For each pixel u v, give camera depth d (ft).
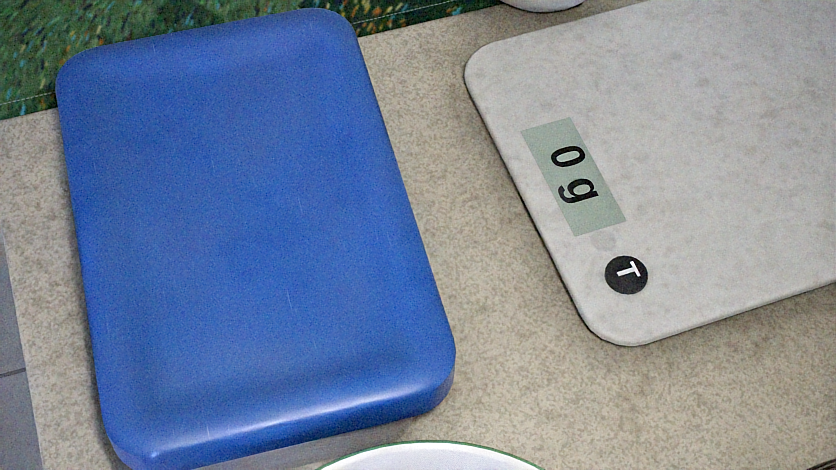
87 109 1.667
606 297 1.709
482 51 1.950
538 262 1.808
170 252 1.561
